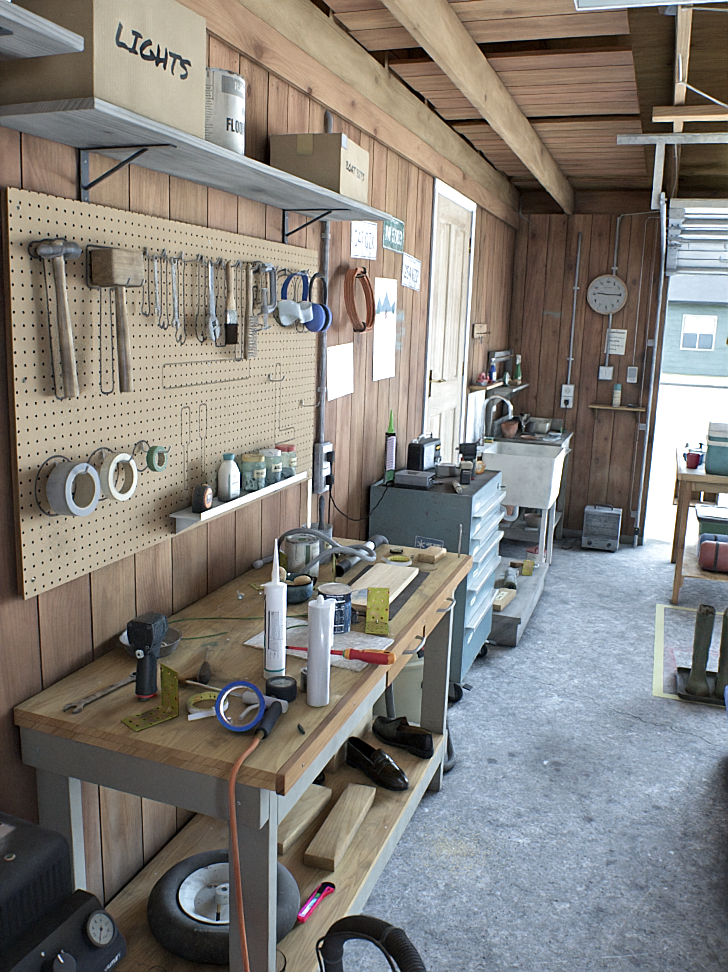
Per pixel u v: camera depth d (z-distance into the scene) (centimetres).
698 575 512.3
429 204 414.8
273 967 164.4
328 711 172.0
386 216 276.6
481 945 226.9
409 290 397.4
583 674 409.3
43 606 174.1
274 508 278.2
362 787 255.2
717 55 455.9
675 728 356.0
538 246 642.3
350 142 241.9
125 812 210.7
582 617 489.4
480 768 319.7
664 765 325.3
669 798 302.1
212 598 237.3
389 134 342.7
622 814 291.4
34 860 126.5
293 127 262.5
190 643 204.5
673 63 448.1
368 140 326.0
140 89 147.4
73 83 138.2
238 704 173.6
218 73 180.9
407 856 265.0
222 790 152.9
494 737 344.2
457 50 278.1
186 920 190.1
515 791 304.4
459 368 511.7
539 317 651.5
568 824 284.8
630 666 420.6
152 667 172.6
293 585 232.1
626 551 636.0
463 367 518.9
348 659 196.6
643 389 634.0
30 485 163.1
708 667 421.9
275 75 245.7
